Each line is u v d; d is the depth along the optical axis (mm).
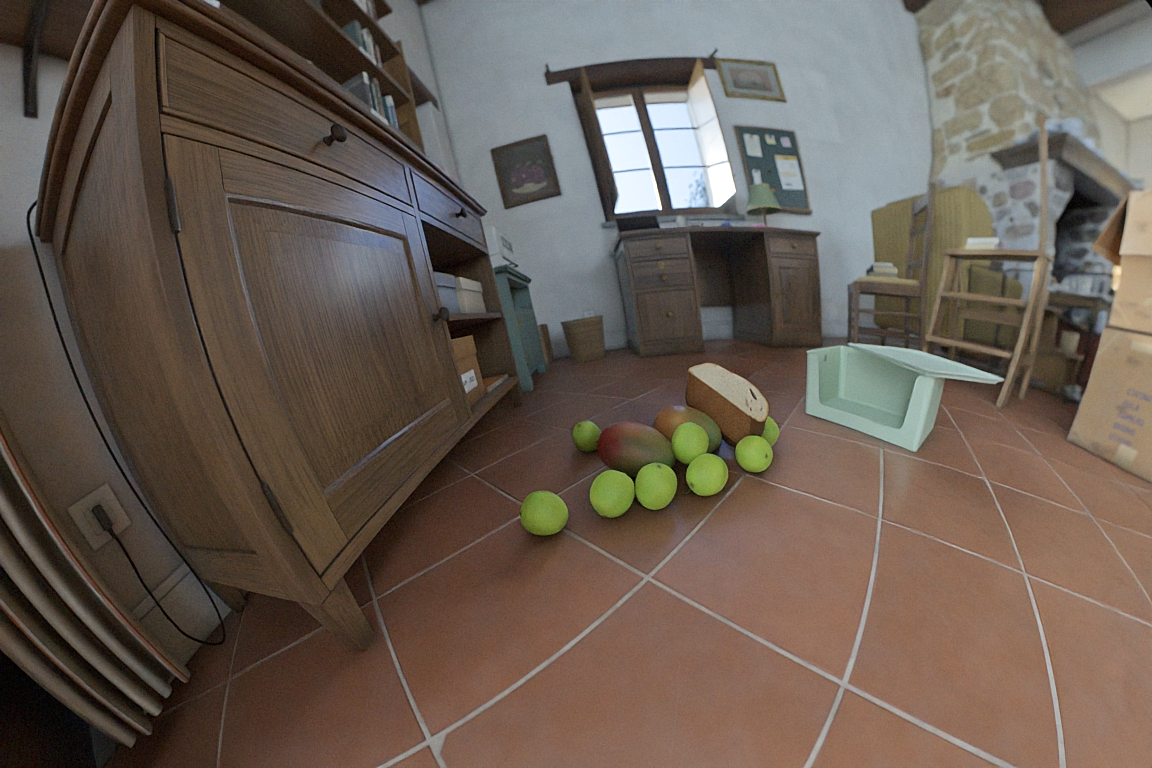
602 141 1364
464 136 1556
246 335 201
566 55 1079
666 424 556
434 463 549
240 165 137
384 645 337
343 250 317
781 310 1442
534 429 932
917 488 313
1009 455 248
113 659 161
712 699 211
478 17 863
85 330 140
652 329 1680
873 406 597
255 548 246
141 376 167
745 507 419
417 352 515
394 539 554
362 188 327
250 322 203
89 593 156
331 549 303
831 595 248
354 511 348
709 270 1865
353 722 243
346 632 305
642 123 1443
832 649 200
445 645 328
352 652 330
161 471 240
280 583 270
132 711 149
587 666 275
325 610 279
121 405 196
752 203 1391
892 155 836
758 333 1707
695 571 345
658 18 751
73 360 149
